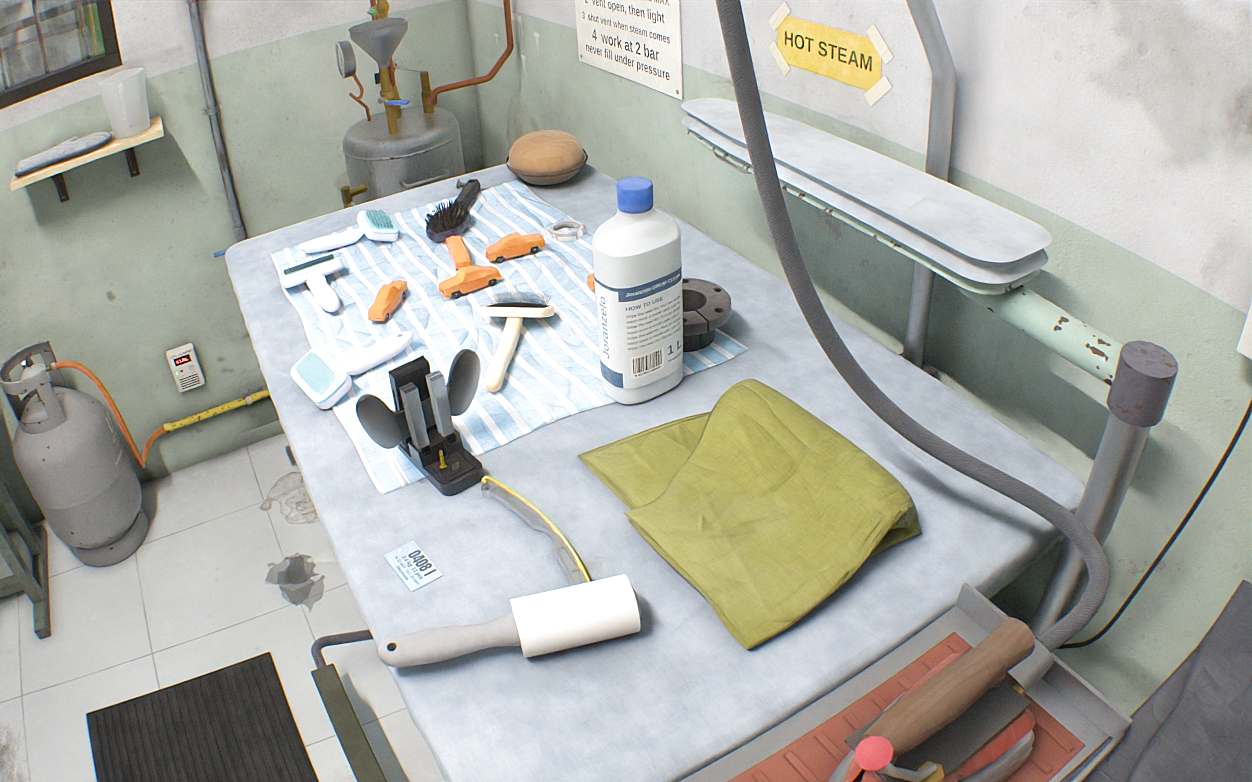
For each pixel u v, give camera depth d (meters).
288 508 2.114
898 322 1.127
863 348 1.072
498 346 1.092
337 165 2.133
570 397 1.017
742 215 1.372
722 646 0.701
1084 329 0.703
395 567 0.795
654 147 1.541
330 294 1.219
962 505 0.820
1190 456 0.751
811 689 0.655
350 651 1.719
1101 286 0.811
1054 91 0.785
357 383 1.062
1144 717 0.565
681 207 1.528
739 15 0.622
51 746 1.413
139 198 1.878
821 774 0.581
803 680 0.663
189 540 2.007
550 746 0.623
